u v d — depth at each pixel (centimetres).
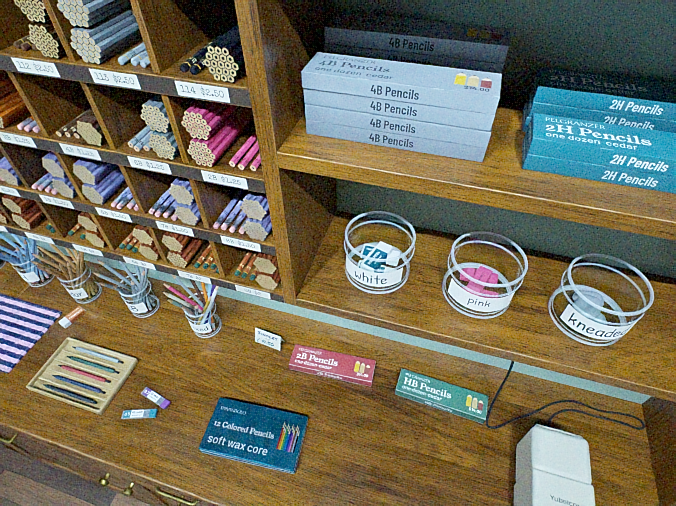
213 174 48.2
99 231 67.0
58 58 43.8
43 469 164.2
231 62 37.9
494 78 39.1
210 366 94.9
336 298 61.6
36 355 97.1
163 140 47.5
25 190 62.7
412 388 88.6
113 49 43.2
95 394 90.1
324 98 42.0
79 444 83.6
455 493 77.2
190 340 99.5
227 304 106.5
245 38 35.5
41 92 50.8
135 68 41.9
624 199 37.7
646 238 60.4
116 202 59.6
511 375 92.8
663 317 58.8
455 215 67.7
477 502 76.2
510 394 89.9
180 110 45.3
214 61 38.4
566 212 38.1
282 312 104.7
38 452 141.7
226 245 62.3
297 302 62.2
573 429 84.8
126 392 90.9
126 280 100.3
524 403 88.5
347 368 91.8
